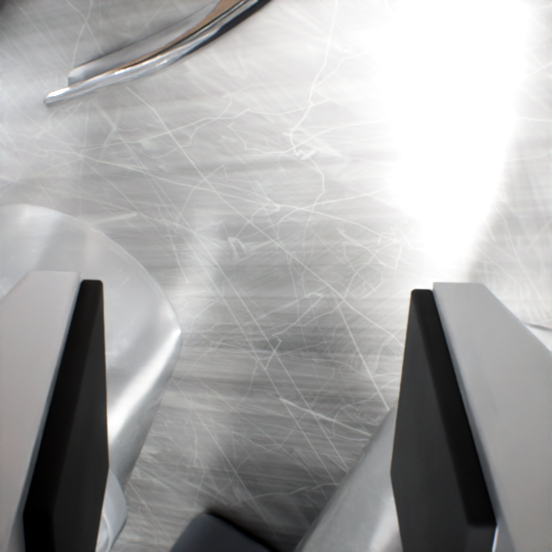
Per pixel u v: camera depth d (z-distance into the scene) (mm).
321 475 452
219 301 397
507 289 327
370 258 344
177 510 537
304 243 353
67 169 381
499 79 276
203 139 339
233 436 461
